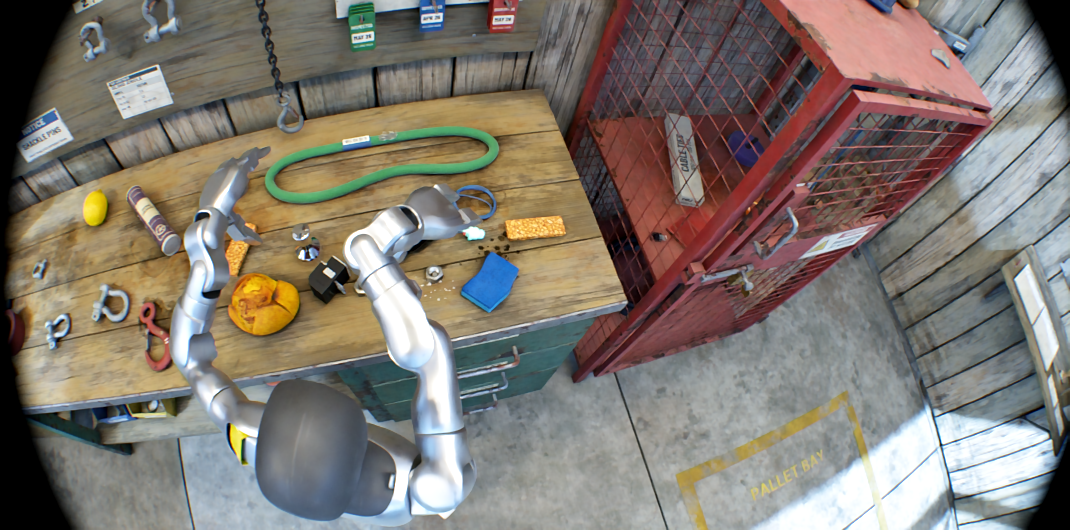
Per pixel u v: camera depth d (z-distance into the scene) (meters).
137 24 0.589
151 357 0.724
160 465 1.303
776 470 1.792
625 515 1.620
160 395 0.714
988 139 1.504
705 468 1.751
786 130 0.644
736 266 1.001
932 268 1.990
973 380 1.746
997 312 1.593
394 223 0.621
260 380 0.790
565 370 1.839
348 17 0.830
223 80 0.824
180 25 0.623
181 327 0.562
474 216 0.779
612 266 1.022
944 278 1.917
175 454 1.345
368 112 1.089
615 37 1.087
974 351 1.743
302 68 0.896
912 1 0.771
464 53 1.027
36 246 0.719
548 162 1.114
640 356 1.769
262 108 0.980
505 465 1.634
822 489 1.779
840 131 0.593
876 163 2.250
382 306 0.588
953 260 1.847
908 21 0.763
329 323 0.850
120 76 0.659
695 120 1.467
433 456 0.562
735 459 1.787
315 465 0.377
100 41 0.530
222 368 0.760
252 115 0.984
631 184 1.289
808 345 2.102
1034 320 1.177
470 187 1.033
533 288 0.964
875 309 2.300
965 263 1.772
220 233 0.583
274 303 0.782
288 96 0.892
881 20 0.689
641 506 1.645
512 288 0.955
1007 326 1.531
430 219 0.681
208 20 0.681
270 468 0.367
